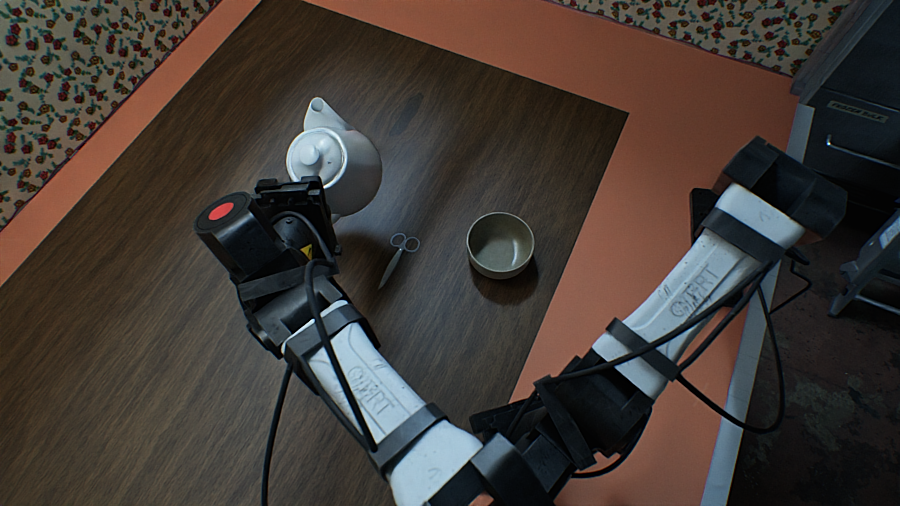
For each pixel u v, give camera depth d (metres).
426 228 0.873
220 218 0.477
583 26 1.078
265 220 0.500
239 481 0.706
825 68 1.547
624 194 0.903
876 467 1.570
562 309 0.812
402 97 0.996
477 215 0.884
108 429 0.735
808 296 1.807
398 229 0.873
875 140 1.606
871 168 1.691
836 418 1.631
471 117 0.975
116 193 0.904
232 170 0.924
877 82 1.462
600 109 0.983
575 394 0.471
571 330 0.798
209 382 0.763
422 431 0.360
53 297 0.821
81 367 0.773
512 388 0.759
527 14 1.094
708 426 0.737
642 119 0.973
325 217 0.599
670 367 0.442
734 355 0.780
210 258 0.850
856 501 1.530
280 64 1.033
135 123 0.971
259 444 0.726
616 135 0.956
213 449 0.724
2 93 0.798
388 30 1.073
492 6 1.104
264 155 0.938
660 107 0.986
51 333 0.796
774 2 0.922
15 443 0.727
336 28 1.076
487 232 0.857
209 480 0.707
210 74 1.022
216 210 0.491
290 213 0.506
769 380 1.683
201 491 0.701
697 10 0.994
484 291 0.825
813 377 1.687
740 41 1.003
